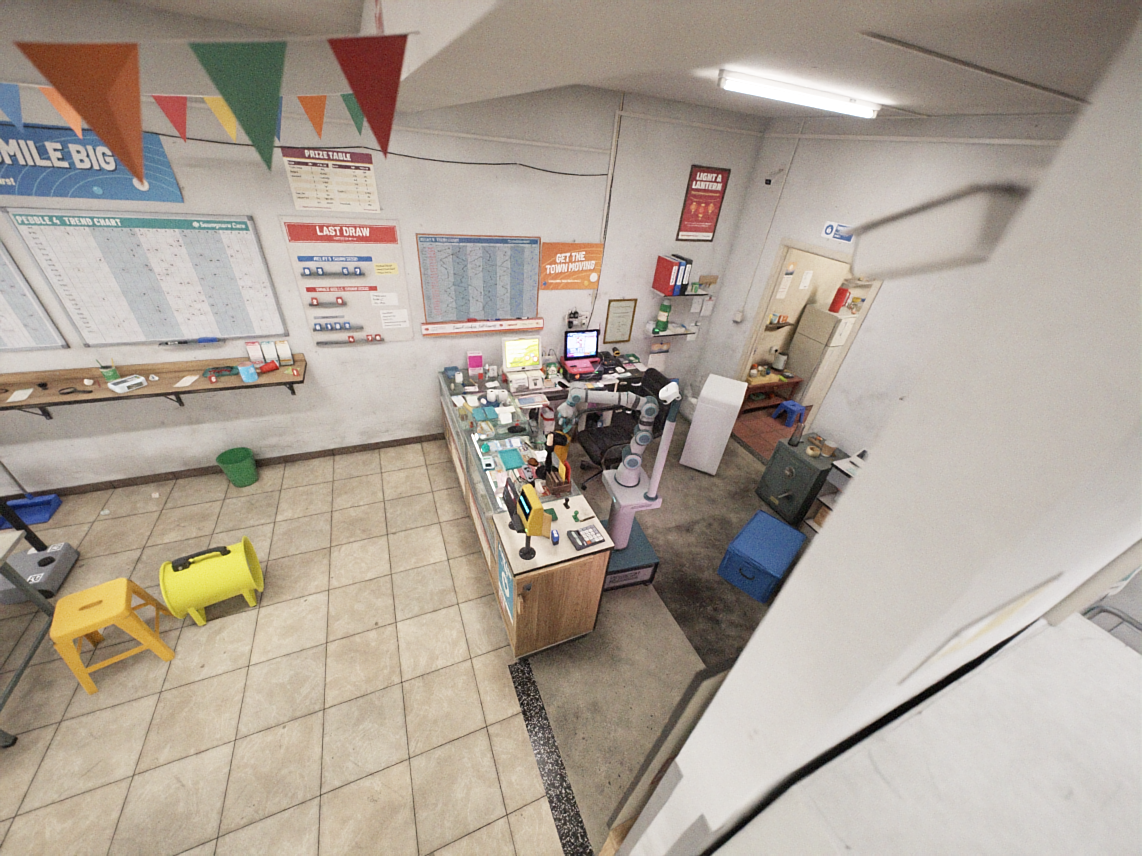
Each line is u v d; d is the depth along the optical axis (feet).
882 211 10.226
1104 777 2.378
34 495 10.588
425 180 10.117
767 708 1.920
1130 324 0.816
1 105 5.524
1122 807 2.266
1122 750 2.506
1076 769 2.398
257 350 10.653
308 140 8.920
